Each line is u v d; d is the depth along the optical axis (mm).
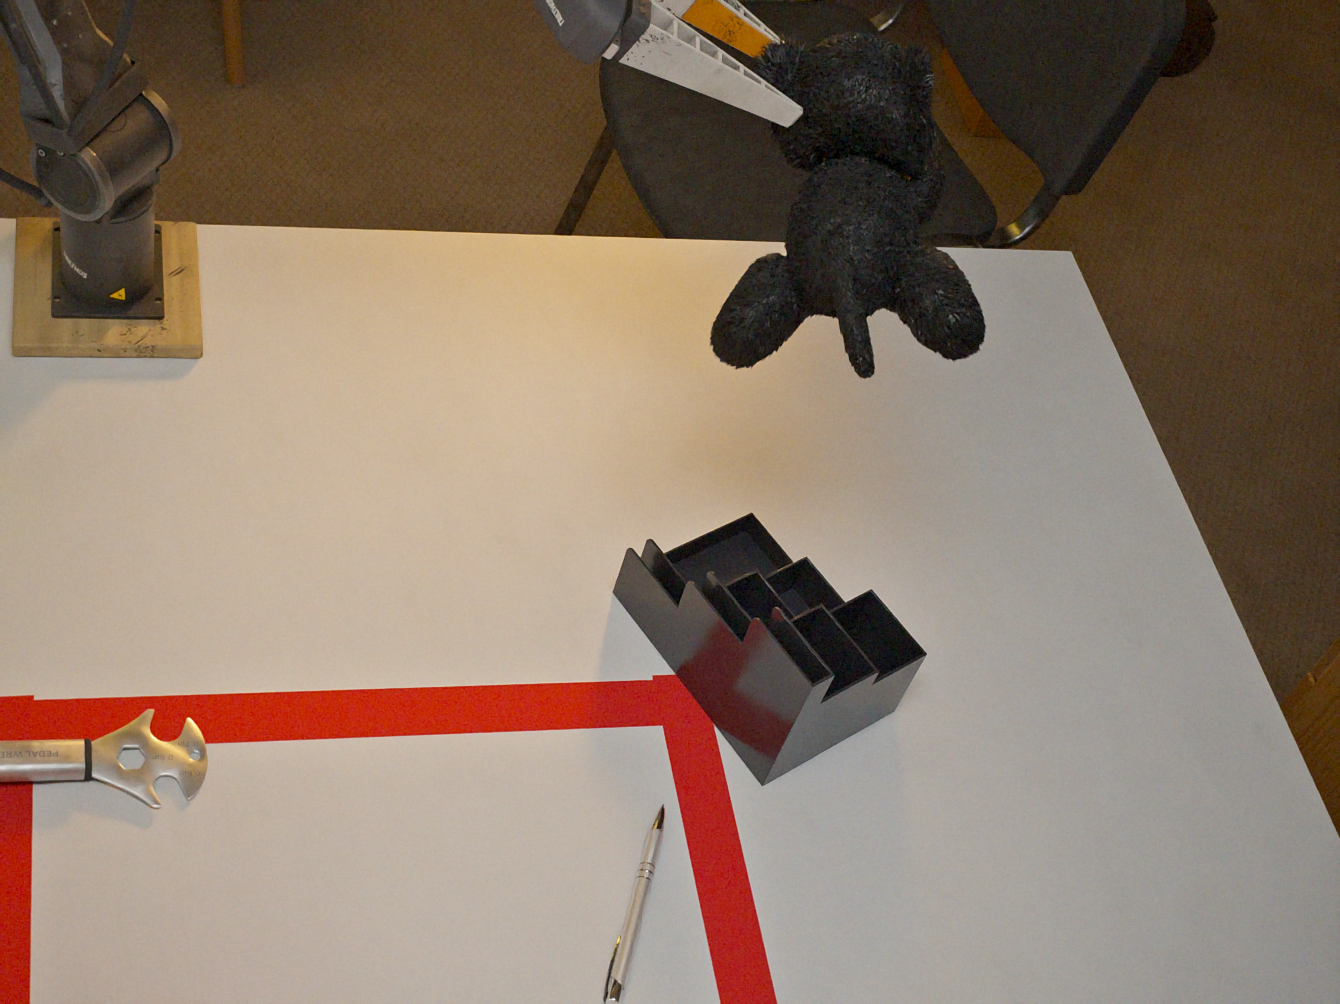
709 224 2194
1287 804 1289
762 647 1139
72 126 1162
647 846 1141
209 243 1395
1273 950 1209
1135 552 1411
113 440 1256
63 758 1081
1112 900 1205
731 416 1405
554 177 2874
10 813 1068
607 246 1494
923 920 1163
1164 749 1295
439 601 1233
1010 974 1152
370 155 2809
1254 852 1256
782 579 1281
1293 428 2897
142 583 1189
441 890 1100
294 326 1361
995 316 1550
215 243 1396
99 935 1034
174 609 1182
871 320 1511
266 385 1318
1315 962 1210
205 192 2677
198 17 2922
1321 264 3190
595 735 1194
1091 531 1415
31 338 1279
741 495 1356
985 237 2271
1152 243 3118
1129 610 1372
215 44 2890
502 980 1072
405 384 1349
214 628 1180
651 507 1328
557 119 2966
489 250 1460
